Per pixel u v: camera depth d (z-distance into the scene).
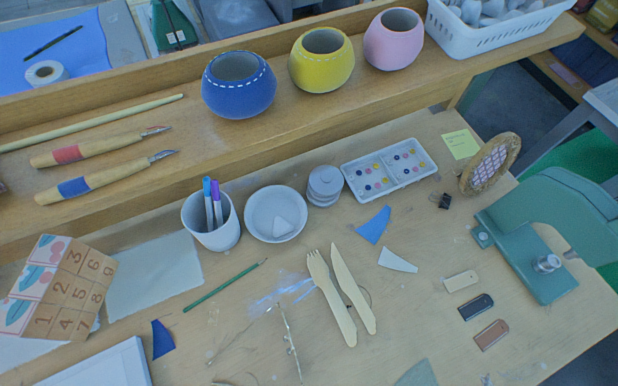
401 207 0.669
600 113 0.967
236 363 0.522
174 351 0.525
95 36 0.756
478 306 0.580
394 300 0.581
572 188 0.482
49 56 0.718
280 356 0.530
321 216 0.651
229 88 0.327
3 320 0.412
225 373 0.515
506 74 2.050
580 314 0.586
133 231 0.616
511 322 0.573
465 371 0.533
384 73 0.423
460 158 0.735
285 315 0.560
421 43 0.401
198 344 0.532
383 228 0.643
